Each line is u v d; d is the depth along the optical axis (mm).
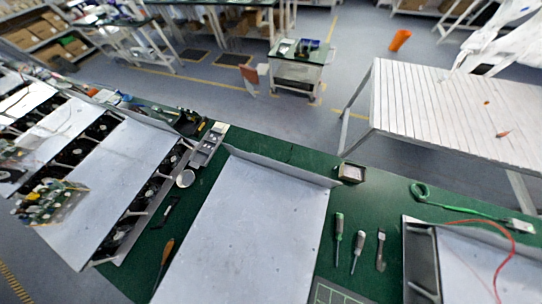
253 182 502
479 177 1278
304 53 1375
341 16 3237
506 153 621
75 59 2963
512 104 753
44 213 480
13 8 2179
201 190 623
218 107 1973
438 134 692
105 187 528
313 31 2922
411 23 2890
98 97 1023
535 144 628
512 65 2042
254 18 2671
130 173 551
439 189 553
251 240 415
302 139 1625
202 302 351
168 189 624
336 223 505
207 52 2764
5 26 2343
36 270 1144
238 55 2610
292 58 1422
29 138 671
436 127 713
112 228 456
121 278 480
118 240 502
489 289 320
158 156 582
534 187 1195
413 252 455
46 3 2427
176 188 634
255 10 2668
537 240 445
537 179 1225
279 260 386
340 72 2178
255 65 2417
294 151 686
